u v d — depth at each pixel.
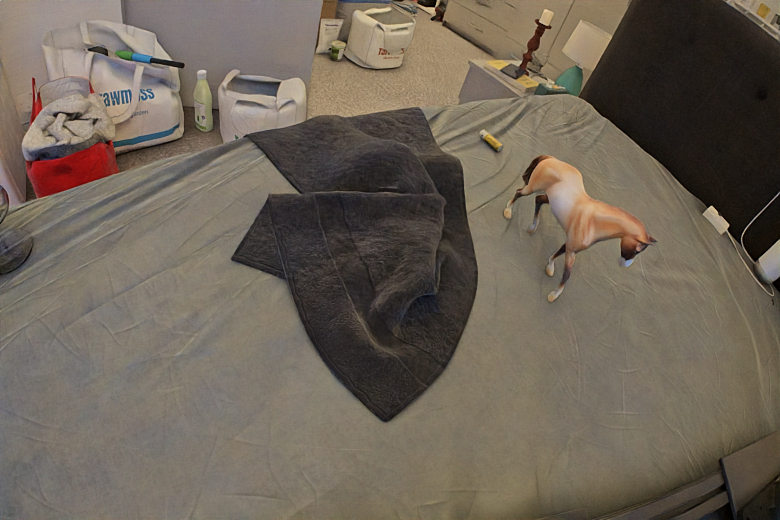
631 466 0.340
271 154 0.513
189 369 0.313
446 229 0.493
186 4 1.240
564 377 0.398
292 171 0.500
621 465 0.339
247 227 0.430
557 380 0.393
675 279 0.570
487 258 0.487
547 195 0.456
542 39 2.425
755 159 0.702
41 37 1.020
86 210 0.385
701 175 0.845
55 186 0.829
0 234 0.336
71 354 0.288
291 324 0.363
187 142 1.458
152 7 1.224
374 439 0.315
